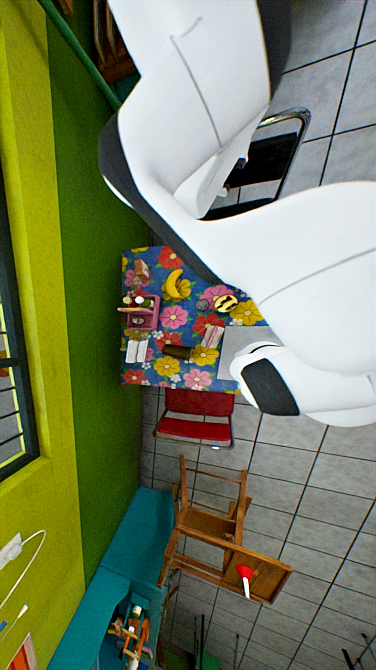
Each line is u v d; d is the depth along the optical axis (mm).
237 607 2271
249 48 157
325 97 1069
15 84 505
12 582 729
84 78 704
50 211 654
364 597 1742
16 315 659
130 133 205
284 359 253
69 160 695
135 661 1540
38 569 853
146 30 181
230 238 185
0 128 530
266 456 1695
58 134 639
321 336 166
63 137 658
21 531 735
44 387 738
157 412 1934
